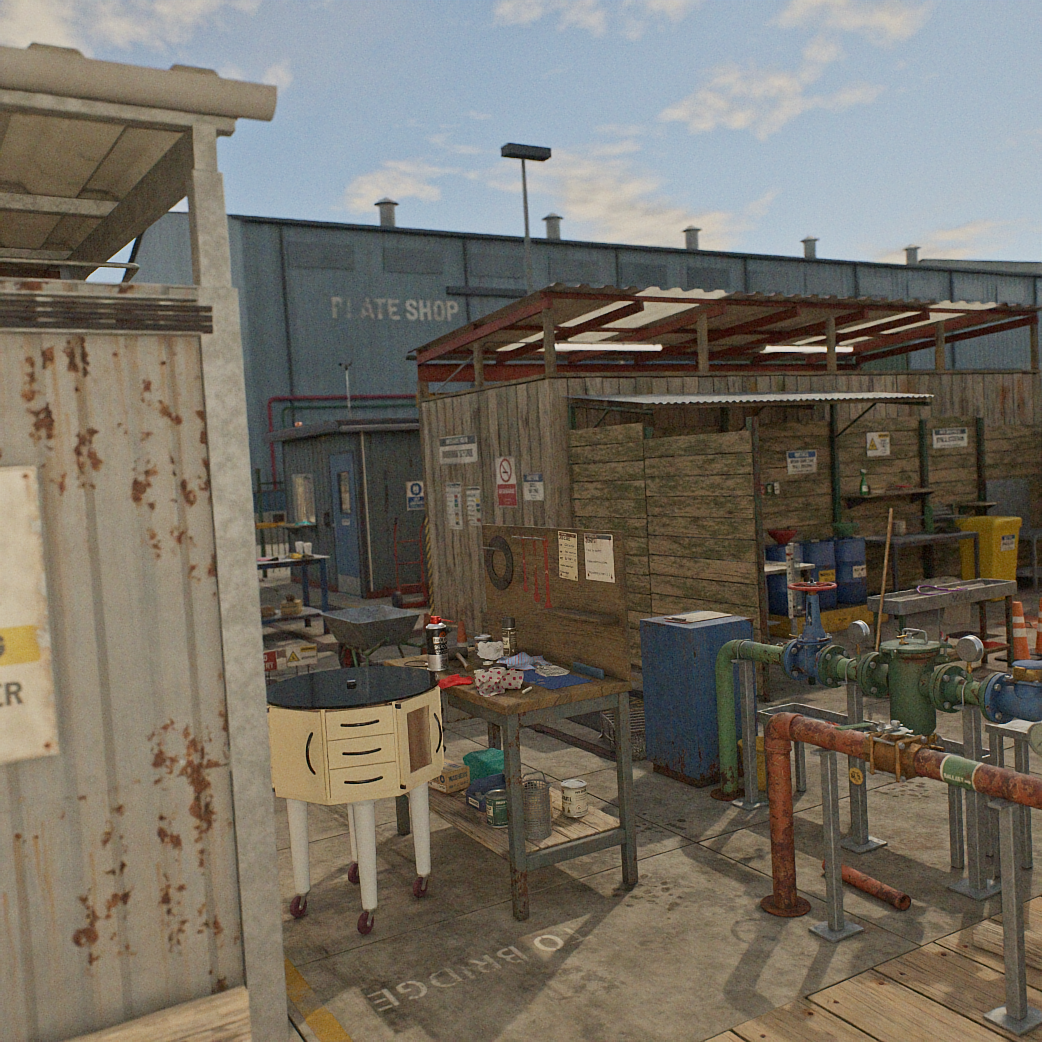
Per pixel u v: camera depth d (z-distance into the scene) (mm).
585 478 8671
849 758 4431
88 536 2122
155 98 1994
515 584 4863
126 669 2177
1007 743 5795
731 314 10769
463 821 4327
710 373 9790
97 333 2096
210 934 2271
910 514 11149
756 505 6937
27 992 2086
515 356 11374
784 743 3808
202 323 2227
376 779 3753
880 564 10920
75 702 2115
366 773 3761
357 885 4310
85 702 2124
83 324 2087
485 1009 3275
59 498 2092
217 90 2031
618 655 4159
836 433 10457
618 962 3529
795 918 3785
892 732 3337
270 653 8182
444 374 11385
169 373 2202
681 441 7525
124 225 3010
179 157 2346
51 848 2112
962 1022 3066
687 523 7537
